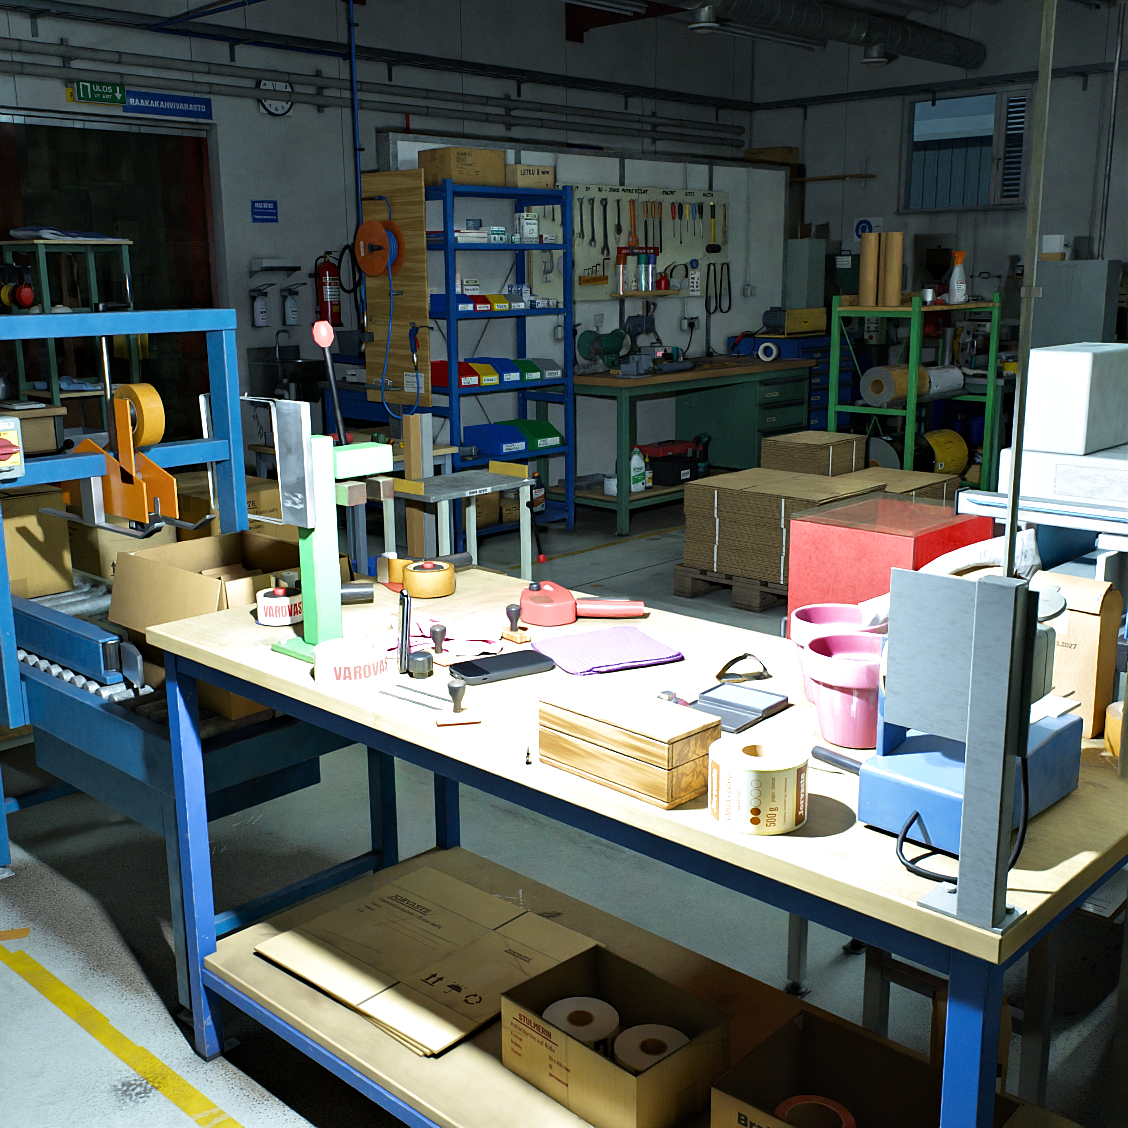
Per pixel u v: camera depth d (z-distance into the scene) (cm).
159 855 331.8
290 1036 221.6
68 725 273.1
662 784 148.7
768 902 142.2
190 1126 227.1
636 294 778.2
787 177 900.1
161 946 287.3
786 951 282.3
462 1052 210.5
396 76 924.1
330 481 207.1
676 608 564.8
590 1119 192.3
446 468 497.3
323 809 358.7
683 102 1152.3
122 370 967.3
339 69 888.6
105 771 281.8
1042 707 152.0
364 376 706.4
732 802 142.8
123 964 280.1
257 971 235.5
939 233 1121.4
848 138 1166.0
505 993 204.4
